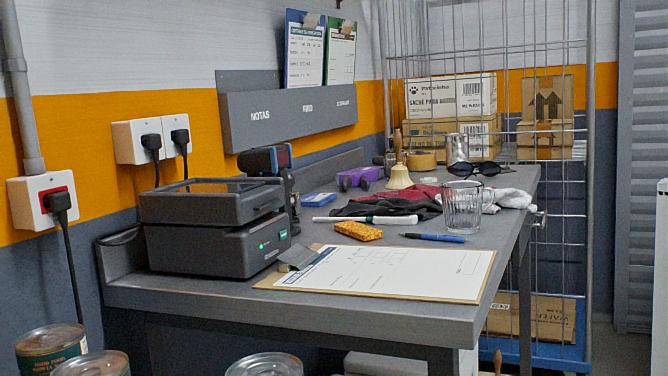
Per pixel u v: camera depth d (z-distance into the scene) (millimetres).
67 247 790
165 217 900
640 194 2408
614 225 2522
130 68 976
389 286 789
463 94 2020
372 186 1582
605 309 2610
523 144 1955
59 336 587
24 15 790
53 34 833
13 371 779
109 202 935
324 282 826
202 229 874
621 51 2301
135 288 882
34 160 776
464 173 1623
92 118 901
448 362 714
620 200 2415
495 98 2135
